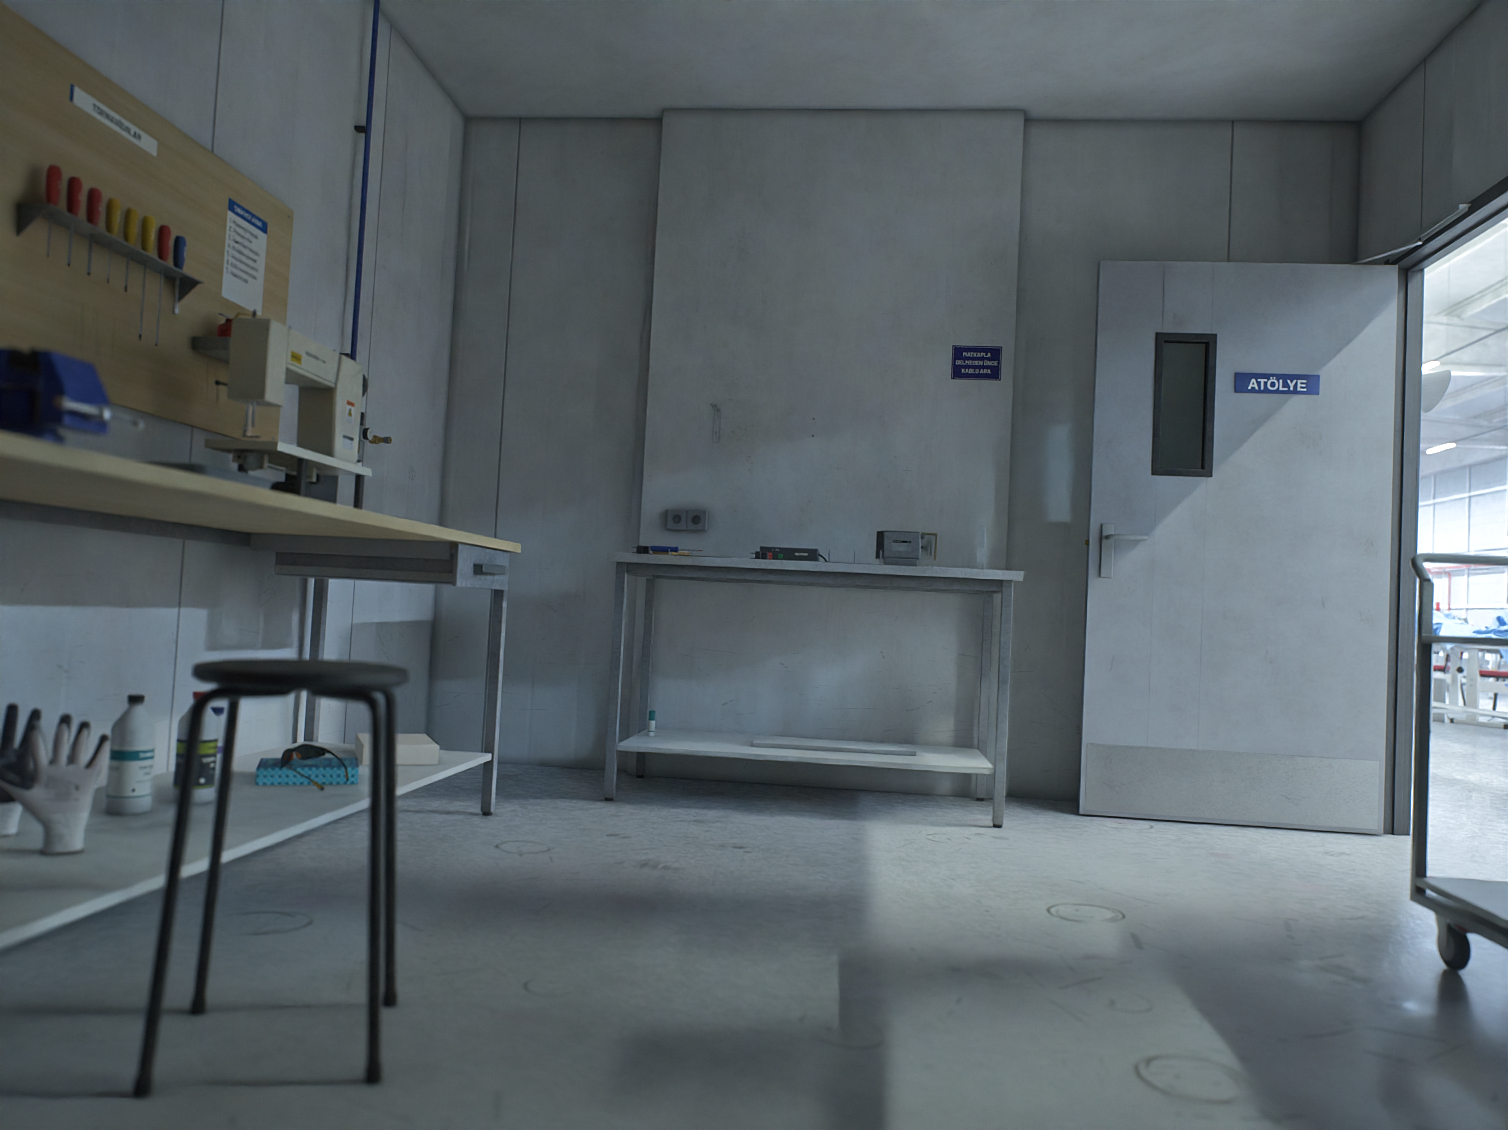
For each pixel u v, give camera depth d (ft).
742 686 14.494
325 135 11.694
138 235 8.727
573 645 15.049
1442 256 12.737
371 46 12.364
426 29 13.195
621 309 15.203
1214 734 13.022
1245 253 14.391
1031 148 14.737
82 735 6.413
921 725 14.236
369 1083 5.015
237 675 4.986
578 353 15.235
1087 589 13.268
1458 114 11.898
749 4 12.298
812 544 14.489
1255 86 13.557
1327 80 13.323
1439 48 12.373
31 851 6.366
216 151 9.794
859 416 14.505
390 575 10.067
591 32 13.072
